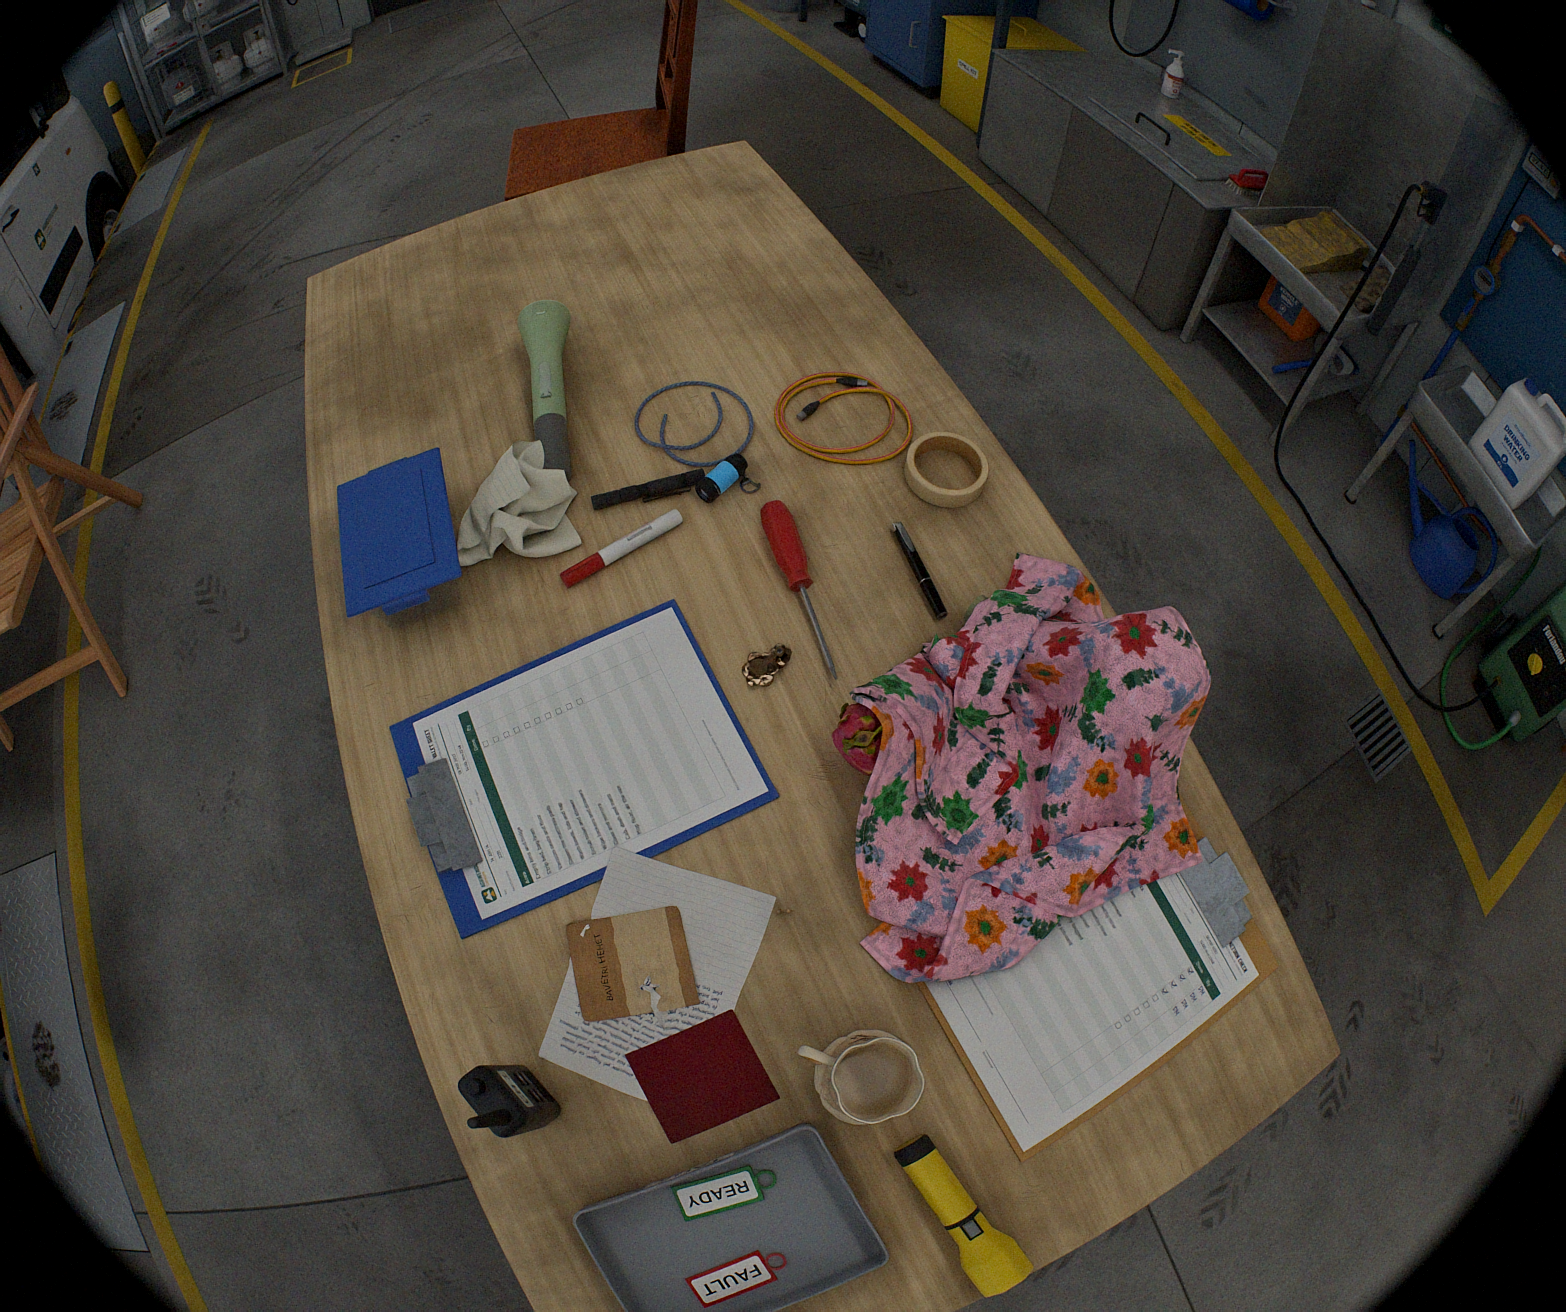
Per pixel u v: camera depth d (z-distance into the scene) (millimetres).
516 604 839
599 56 3226
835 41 3292
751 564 862
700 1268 535
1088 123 2059
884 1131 601
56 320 2463
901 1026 647
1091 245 2346
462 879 700
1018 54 2245
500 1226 547
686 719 777
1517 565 1672
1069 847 674
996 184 2600
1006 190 2583
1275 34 1668
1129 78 2235
